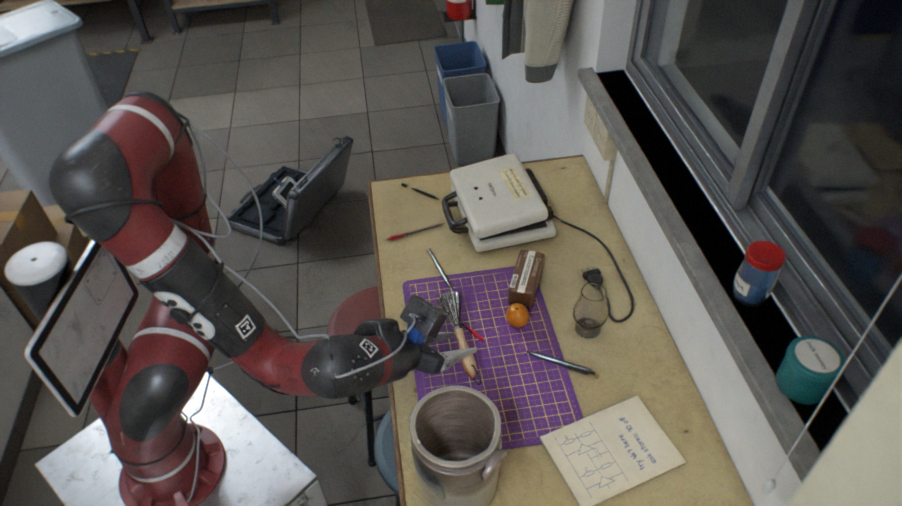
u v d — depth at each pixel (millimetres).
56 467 1413
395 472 1520
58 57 2620
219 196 2978
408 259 1592
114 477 1392
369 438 1964
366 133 3273
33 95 2620
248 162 3145
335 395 1015
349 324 1827
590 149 1788
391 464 1534
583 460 1208
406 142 3208
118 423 1145
